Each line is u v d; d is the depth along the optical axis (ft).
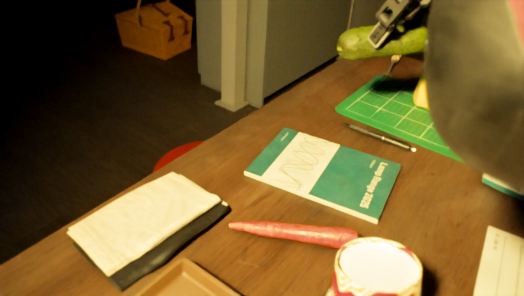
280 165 2.277
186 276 1.685
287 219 1.993
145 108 7.538
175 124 7.176
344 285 1.374
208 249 1.822
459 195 2.200
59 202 5.540
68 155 6.341
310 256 1.822
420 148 2.528
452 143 0.827
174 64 9.038
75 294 1.611
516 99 0.670
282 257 1.809
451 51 0.741
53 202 5.534
